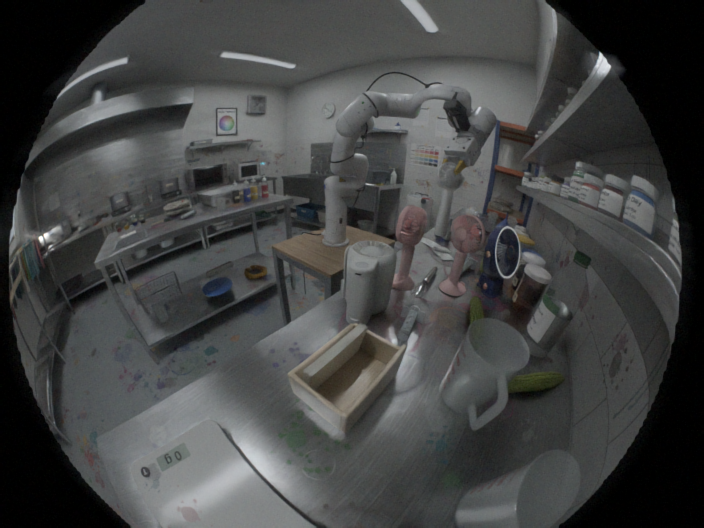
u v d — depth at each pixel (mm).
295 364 359
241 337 1494
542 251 847
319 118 3193
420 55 1733
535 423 212
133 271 2189
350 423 243
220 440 200
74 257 1433
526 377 272
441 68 1723
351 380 328
